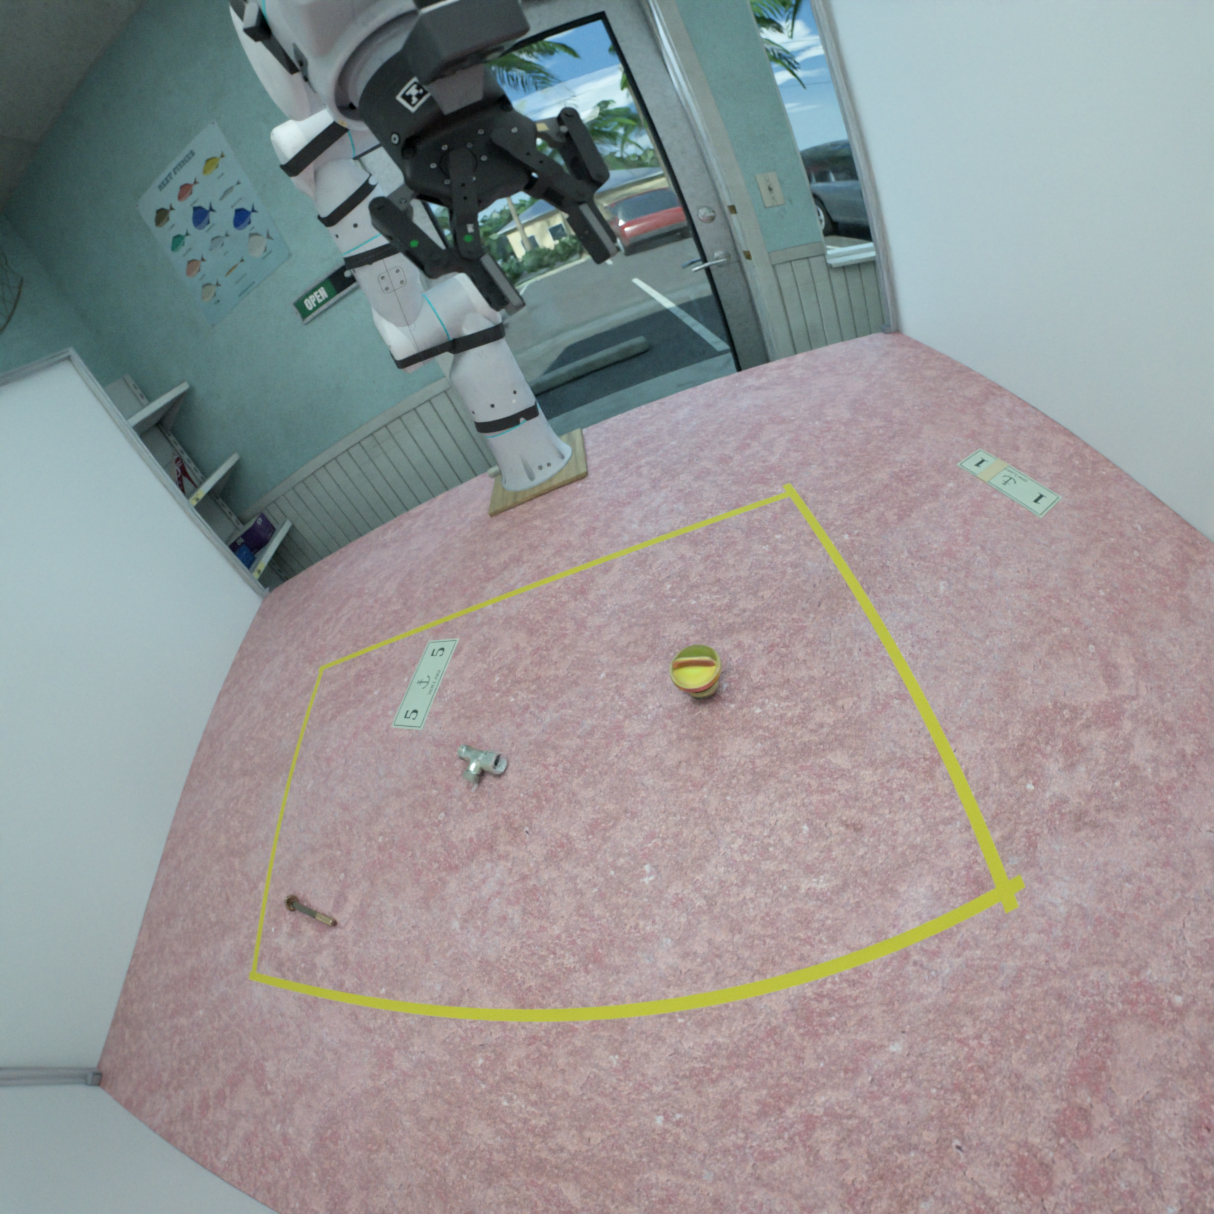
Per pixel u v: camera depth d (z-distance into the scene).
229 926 0.440
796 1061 0.218
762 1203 0.145
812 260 1.214
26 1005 0.246
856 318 1.353
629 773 0.454
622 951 0.330
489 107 0.163
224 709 0.866
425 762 0.553
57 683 0.500
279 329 1.141
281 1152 0.208
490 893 0.405
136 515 0.782
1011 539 0.447
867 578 0.502
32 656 0.460
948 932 0.241
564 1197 0.173
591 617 0.624
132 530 0.765
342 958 0.380
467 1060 0.277
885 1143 0.150
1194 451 0.288
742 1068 0.227
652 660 0.541
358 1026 0.314
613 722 0.503
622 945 0.334
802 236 1.158
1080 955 0.175
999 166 0.366
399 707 0.639
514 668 0.612
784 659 0.478
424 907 0.410
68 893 0.380
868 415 0.711
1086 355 0.408
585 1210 0.163
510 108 0.171
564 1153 0.201
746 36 0.701
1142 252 0.251
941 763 0.337
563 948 0.345
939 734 0.355
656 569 0.641
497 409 0.813
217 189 0.763
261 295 1.045
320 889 0.457
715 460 0.769
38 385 0.509
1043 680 0.333
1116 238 0.272
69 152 0.513
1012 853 0.256
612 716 0.509
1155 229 0.223
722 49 0.734
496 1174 0.192
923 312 0.769
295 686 0.794
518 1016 0.304
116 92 0.471
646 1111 0.218
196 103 0.574
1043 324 0.464
